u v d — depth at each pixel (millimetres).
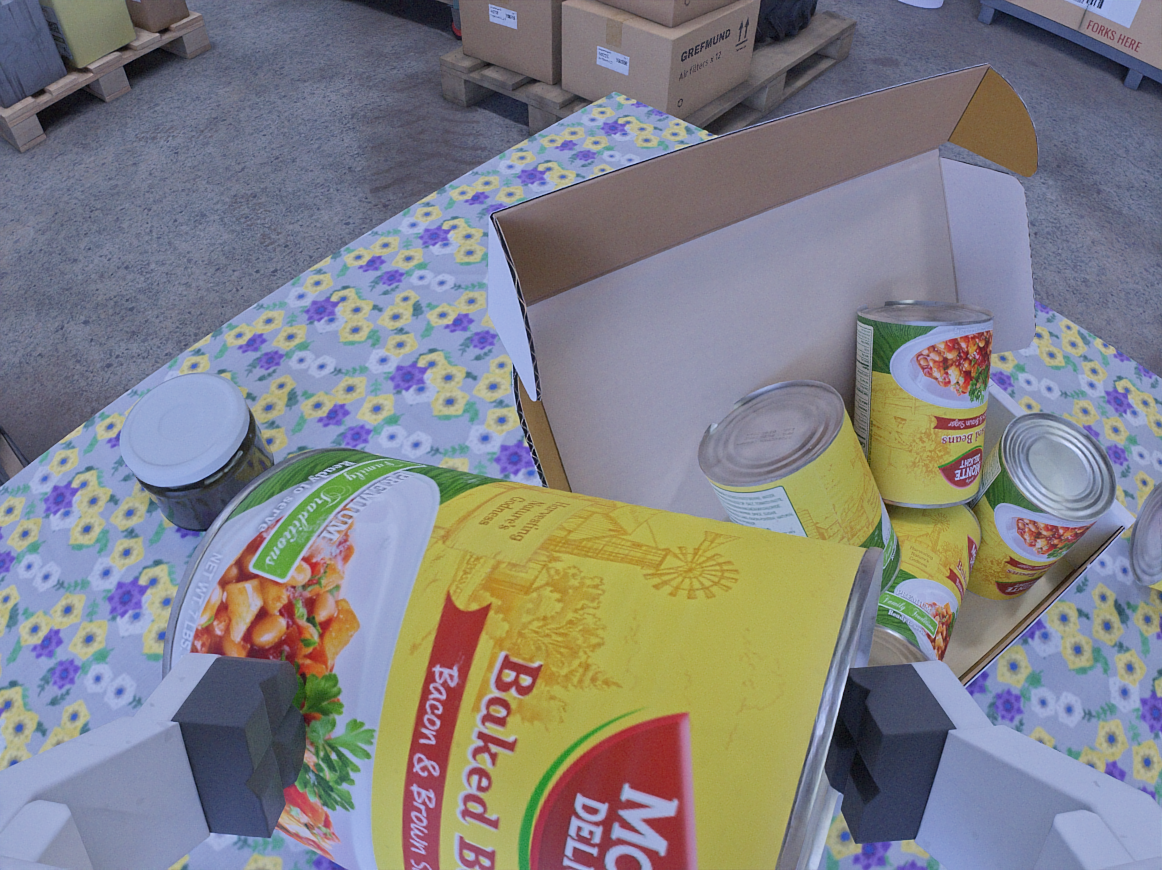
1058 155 2145
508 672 92
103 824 71
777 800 75
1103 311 1691
